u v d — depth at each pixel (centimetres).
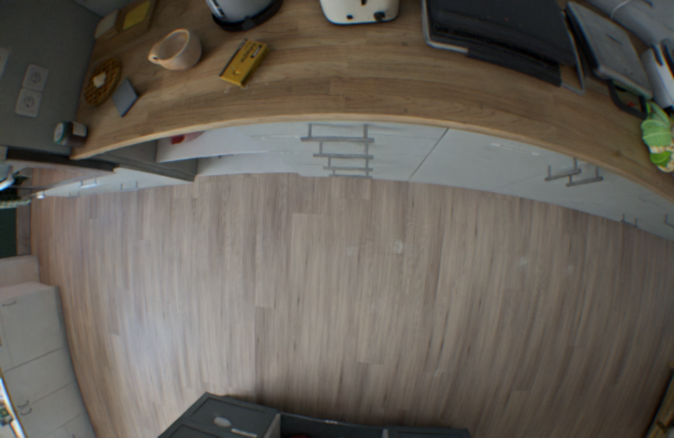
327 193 138.6
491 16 26.6
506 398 130.5
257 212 148.5
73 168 70.9
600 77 24.6
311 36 46.0
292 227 145.4
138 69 56.3
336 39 45.0
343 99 47.3
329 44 45.6
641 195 41.6
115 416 213.8
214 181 151.6
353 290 143.1
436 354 137.6
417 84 43.4
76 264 193.4
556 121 36.6
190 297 166.9
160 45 45.9
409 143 66.0
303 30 46.0
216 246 157.3
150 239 168.3
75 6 42.1
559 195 82.2
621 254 97.9
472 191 121.2
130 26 52.8
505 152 56.1
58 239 197.3
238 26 46.6
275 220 146.9
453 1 27.8
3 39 24.8
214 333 166.7
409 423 146.9
